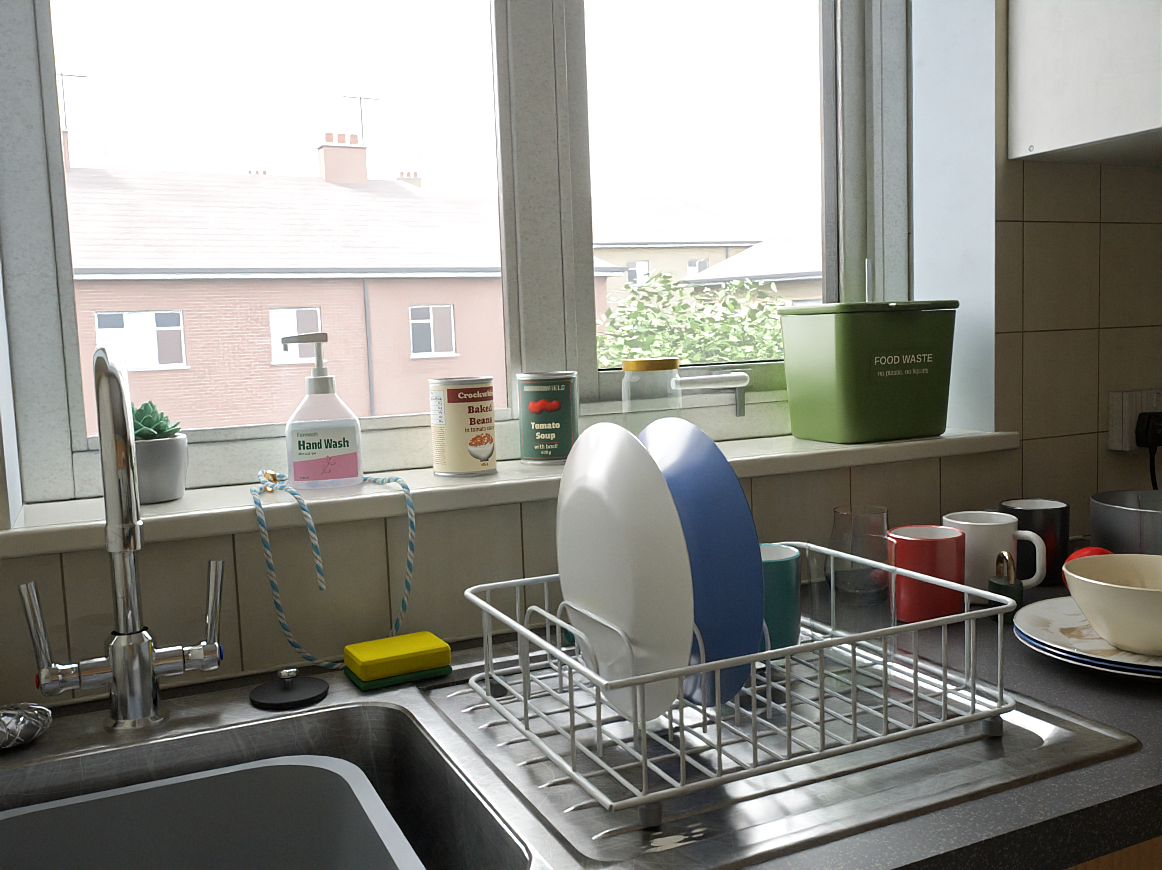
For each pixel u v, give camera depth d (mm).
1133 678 914
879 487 1371
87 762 854
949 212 1494
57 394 1102
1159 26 1209
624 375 1408
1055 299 1482
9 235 1073
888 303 1348
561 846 665
